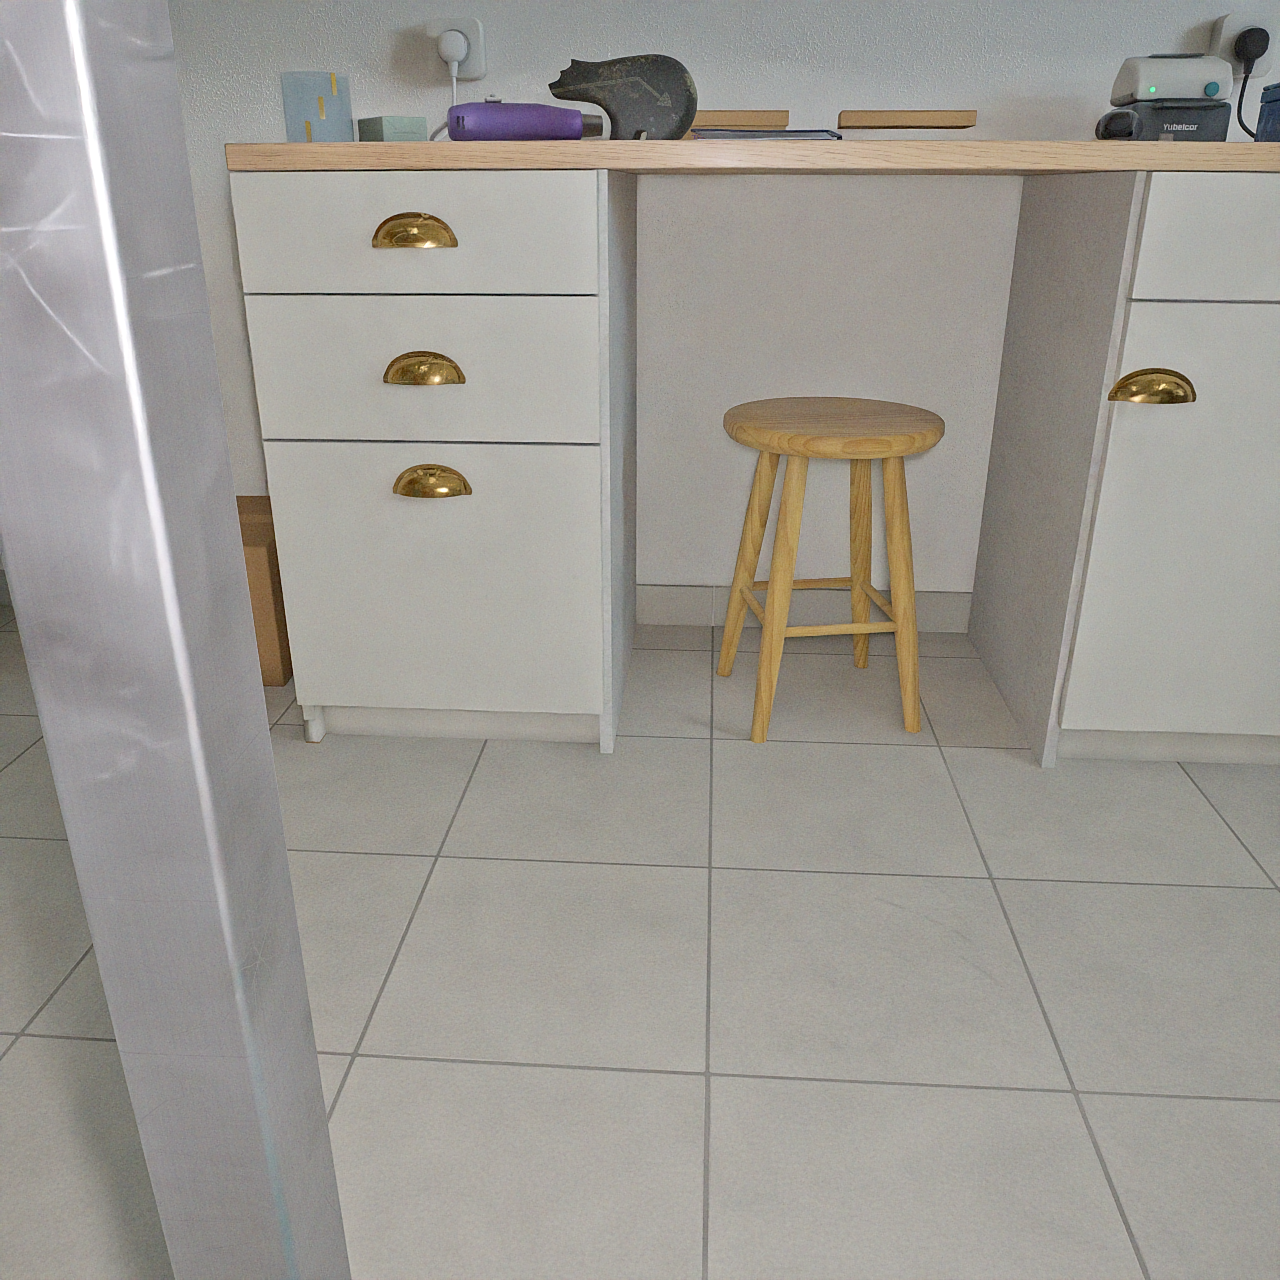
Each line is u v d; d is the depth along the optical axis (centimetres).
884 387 183.8
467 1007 107.5
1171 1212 85.5
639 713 167.9
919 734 161.3
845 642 194.1
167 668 24.7
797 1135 92.8
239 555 27.3
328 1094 97.0
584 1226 84.6
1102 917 120.6
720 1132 93.1
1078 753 154.0
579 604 145.3
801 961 113.9
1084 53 162.7
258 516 182.4
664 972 112.3
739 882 126.9
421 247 129.0
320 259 130.5
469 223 127.7
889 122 155.5
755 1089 97.6
